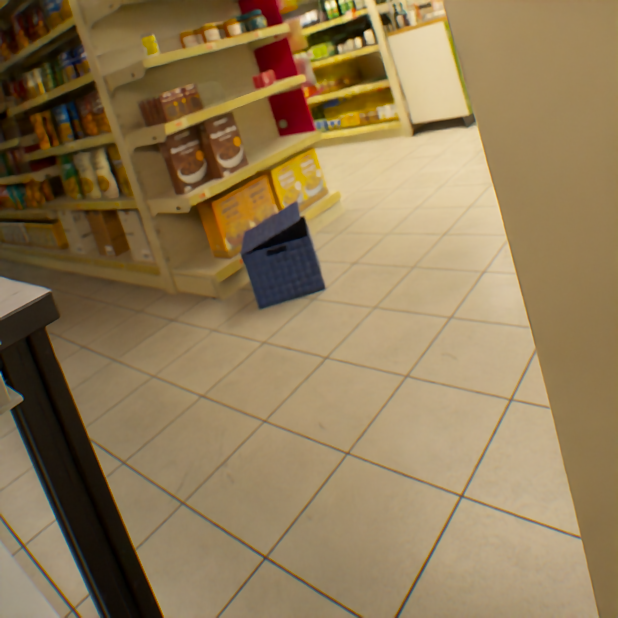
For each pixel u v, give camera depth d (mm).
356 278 2148
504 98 272
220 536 1107
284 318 2002
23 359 368
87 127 2956
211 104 2790
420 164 3499
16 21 3115
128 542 390
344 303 1974
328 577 944
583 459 295
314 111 5147
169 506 1235
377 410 1353
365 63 5099
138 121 2584
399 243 2357
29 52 2978
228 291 2370
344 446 1264
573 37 242
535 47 255
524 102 265
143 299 2634
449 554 917
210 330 2088
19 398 319
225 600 956
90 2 2495
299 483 1191
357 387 1470
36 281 3539
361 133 4774
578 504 305
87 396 1859
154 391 1766
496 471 1059
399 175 3401
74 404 380
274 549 1038
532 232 281
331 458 1238
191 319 2240
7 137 3765
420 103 4322
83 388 1924
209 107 2549
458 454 1133
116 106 2515
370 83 4695
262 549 1046
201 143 2513
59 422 378
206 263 2495
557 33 246
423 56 4190
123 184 2729
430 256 2134
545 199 271
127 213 2803
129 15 2636
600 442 285
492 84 274
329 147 5028
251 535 1087
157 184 2597
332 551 995
